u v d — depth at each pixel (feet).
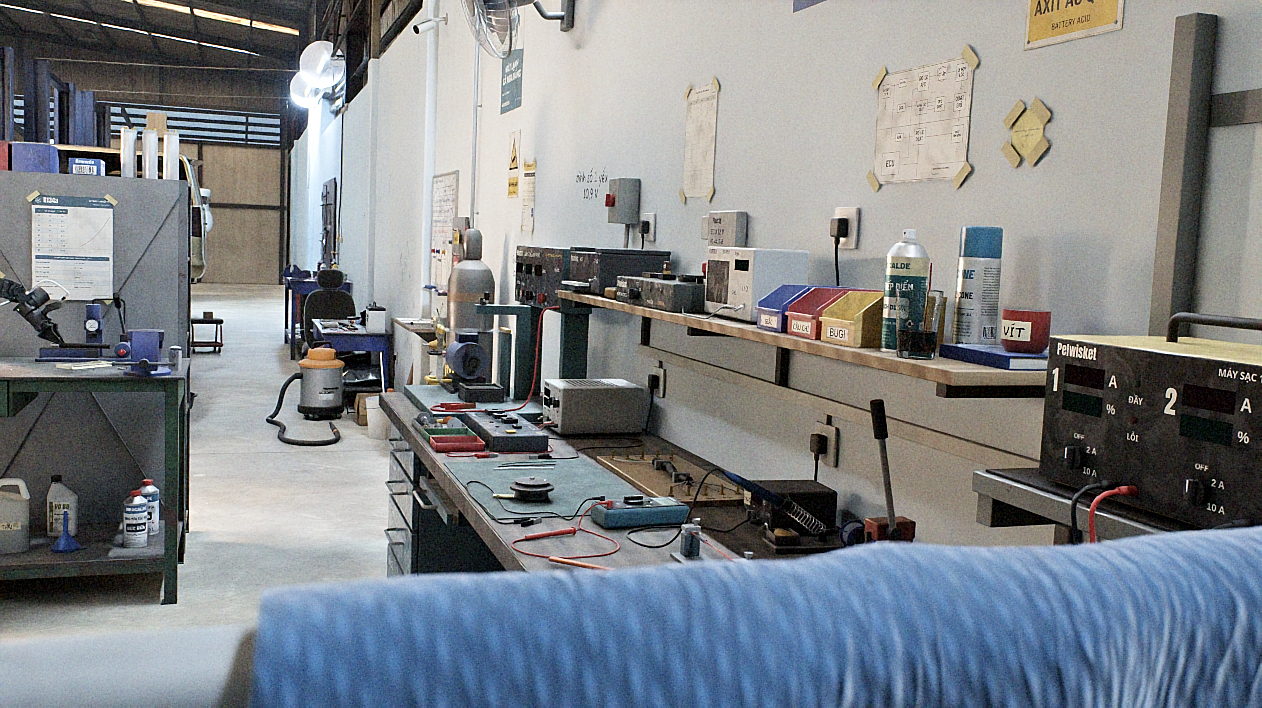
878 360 5.439
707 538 7.054
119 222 15.073
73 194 14.857
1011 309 5.327
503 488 8.165
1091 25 5.324
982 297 5.609
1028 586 0.776
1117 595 0.790
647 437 10.629
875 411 5.867
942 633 0.741
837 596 0.733
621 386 10.694
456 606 0.655
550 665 0.662
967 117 6.225
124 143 15.745
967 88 6.230
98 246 14.998
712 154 9.589
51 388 13.025
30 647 0.606
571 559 6.460
